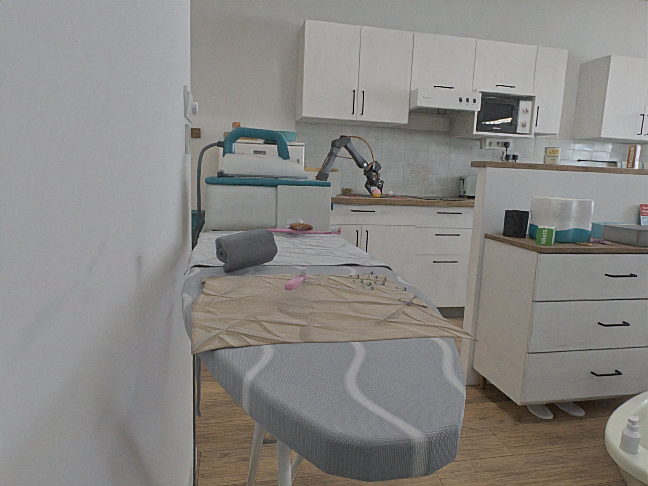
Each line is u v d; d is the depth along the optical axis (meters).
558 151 2.224
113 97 0.490
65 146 0.348
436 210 3.211
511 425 1.951
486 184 2.152
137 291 0.625
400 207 3.129
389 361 0.389
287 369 0.365
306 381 0.346
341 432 0.280
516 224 2.063
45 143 0.311
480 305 2.231
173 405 1.035
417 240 3.218
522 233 2.058
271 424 0.317
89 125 0.407
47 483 0.317
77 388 0.379
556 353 1.898
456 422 0.299
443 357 0.403
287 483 0.838
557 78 3.508
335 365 0.377
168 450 0.953
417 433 0.282
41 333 0.306
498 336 2.079
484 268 2.198
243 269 0.727
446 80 3.326
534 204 2.056
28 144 0.284
